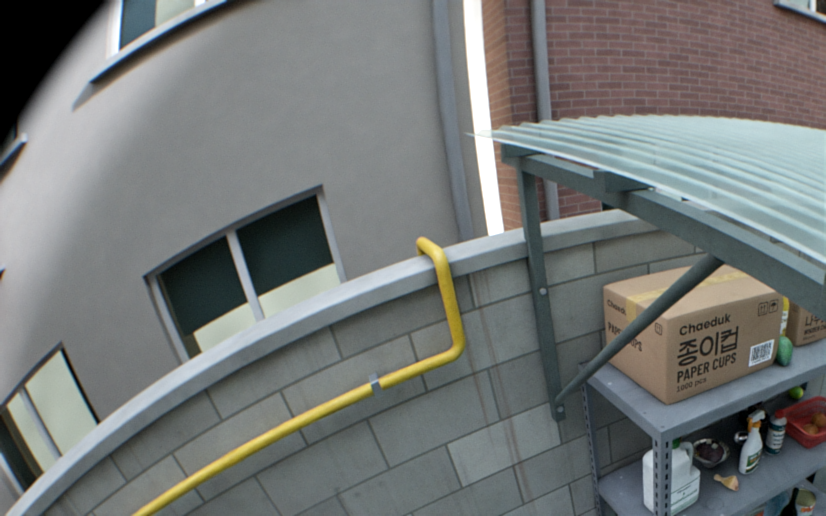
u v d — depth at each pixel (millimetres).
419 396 1258
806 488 2601
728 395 1367
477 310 1210
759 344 1393
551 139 934
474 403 1388
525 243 1146
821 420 2083
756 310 1293
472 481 1559
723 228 582
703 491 1839
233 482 995
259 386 922
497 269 1168
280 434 985
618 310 1311
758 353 1417
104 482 671
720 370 1362
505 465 1607
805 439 1987
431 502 1502
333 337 994
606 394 1432
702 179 742
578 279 1335
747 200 1591
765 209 1522
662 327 1169
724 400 1348
